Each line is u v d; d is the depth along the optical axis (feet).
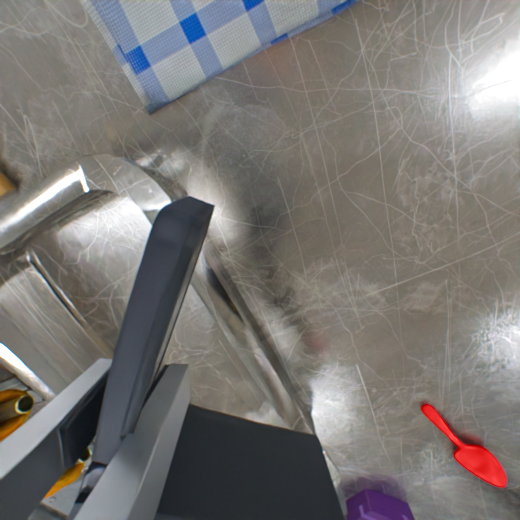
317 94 0.550
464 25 0.486
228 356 0.858
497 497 1.184
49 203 0.447
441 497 1.250
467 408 0.964
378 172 0.612
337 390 0.924
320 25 0.492
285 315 0.796
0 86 0.562
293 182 0.629
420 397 0.934
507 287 0.725
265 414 0.974
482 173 0.595
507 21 0.489
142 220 0.672
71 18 0.504
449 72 0.513
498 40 0.496
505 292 0.733
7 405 0.830
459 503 1.248
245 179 0.631
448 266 0.705
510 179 0.597
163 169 0.629
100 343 0.851
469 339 0.812
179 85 0.539
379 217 0.657
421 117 0.555
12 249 0.649
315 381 0.909
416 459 1.129
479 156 0.579
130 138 0.602
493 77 0.516
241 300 0.730
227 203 0.657
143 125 0.589
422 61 0.507
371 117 0.563
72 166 0.419
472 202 0.627
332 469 0.773
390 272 0.720
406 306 0.765
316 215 0.661
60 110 0.576
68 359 0.748
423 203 0.637
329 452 1.099
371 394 0.929
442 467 1.149
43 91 0.559
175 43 0.499
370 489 1.262
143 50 0.504
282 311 0.790
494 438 1.031
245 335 0.553
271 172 0.622
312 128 0.579
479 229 0.656
